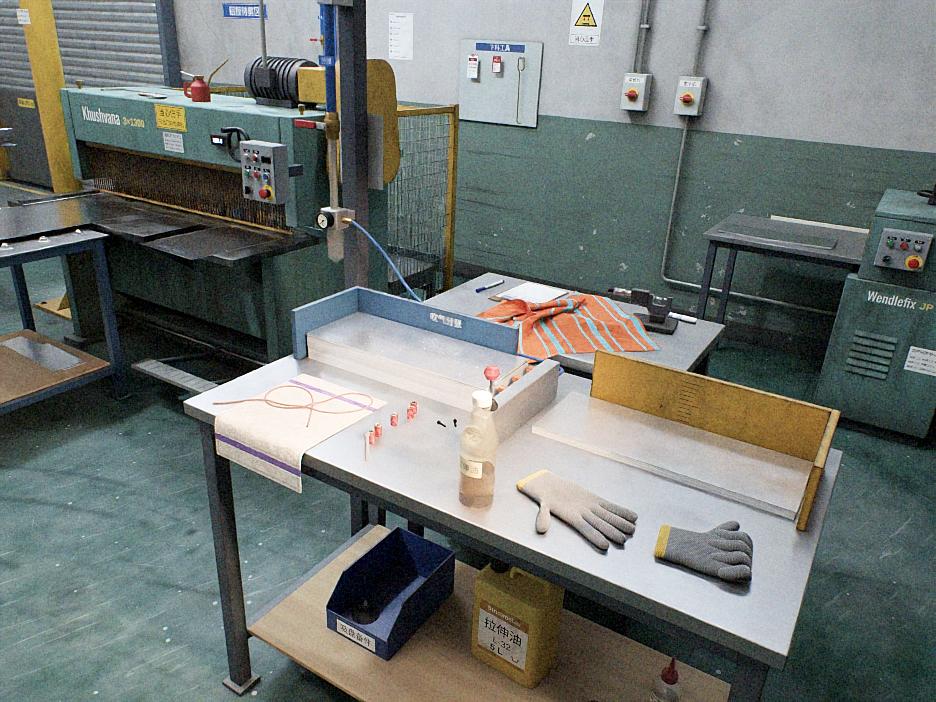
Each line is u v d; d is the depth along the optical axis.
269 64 3.132
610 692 1.713
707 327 2.043
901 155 3.622
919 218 2.945
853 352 3.239
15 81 7.424
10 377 3.088
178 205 3.401
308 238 3.053
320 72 2.976
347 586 1.891
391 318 1.886
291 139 2.821
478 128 4.844
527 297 2.202
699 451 1.425
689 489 1.331
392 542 2.037
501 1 4.475
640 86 4.098
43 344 3.412
